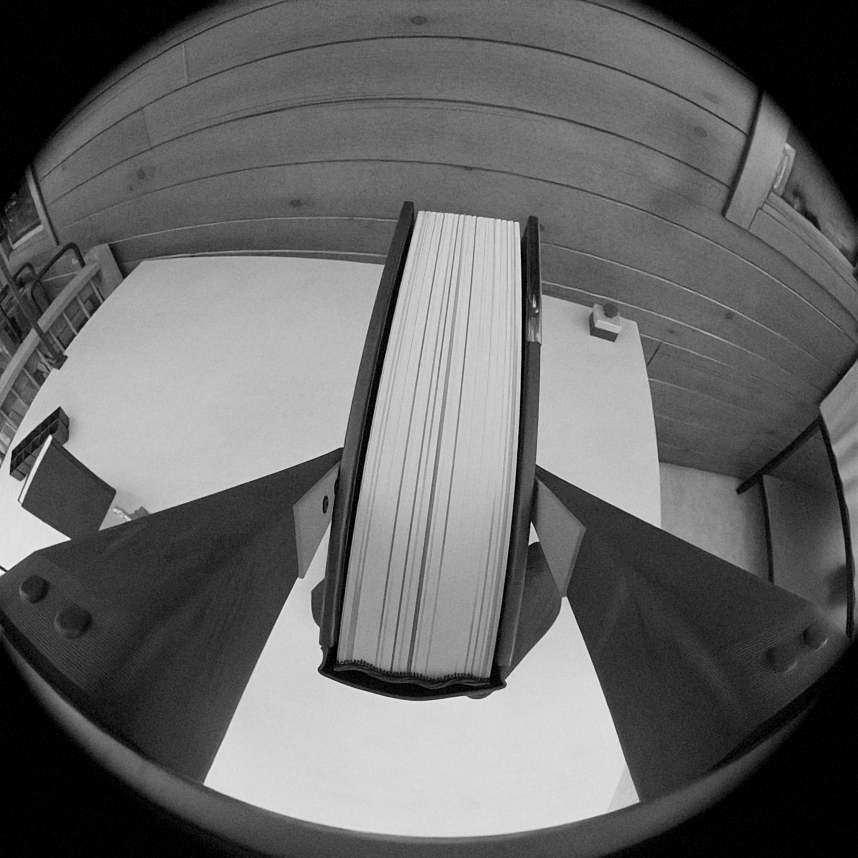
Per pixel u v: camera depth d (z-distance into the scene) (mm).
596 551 56
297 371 756
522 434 96
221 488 606
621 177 674
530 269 112
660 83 410
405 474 94
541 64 482
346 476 90
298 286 921
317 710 417
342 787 342
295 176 848
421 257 119
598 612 50
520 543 85
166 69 447
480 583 85
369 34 465
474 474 94
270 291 912
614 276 927
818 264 532
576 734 394
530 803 324
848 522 624
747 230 608
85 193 805
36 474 356
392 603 83
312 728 399
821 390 893
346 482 89
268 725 392
